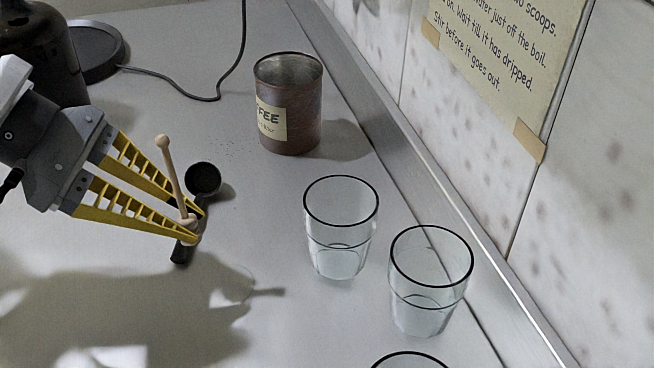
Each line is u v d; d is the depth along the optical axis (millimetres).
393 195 704
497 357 545
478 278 556
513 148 485
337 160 751
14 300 581
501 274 516
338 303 586
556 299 466
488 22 481
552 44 409
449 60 562
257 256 629
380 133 740
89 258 622
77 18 1023
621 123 363
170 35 984
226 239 647
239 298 588
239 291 595
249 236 651
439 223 619
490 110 508
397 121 681
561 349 460
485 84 504
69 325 561
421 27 600
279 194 702
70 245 635
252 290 596
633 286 380
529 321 483
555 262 458
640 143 352
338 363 537
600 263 407
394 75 700
